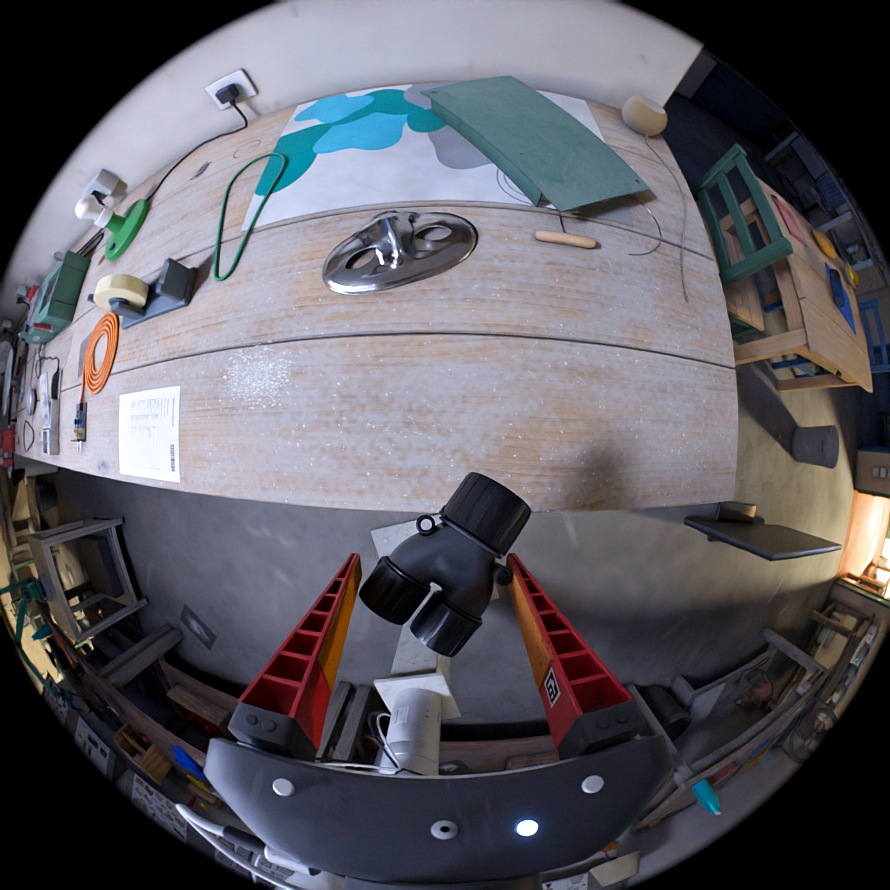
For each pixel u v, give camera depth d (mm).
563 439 315
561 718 81
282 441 320
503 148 267
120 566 1142
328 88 276
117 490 1263
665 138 1097
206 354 317
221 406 319
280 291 312
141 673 1016
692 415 311
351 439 318
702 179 520
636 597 1235
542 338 313
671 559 1225
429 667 555
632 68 165
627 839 406
